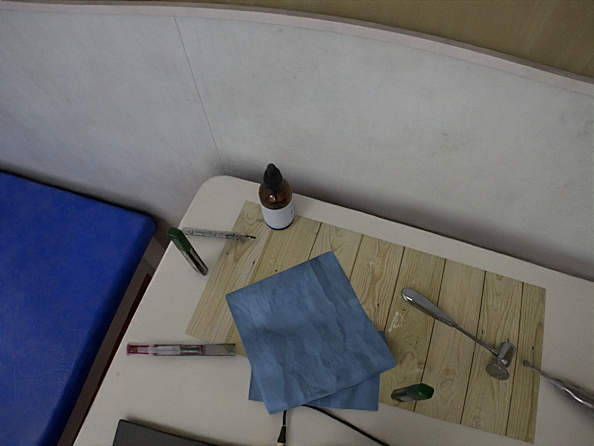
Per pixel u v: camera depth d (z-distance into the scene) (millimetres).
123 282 842
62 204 935
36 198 952
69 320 774
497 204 489
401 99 393
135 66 472
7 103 672
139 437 409
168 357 474
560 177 399
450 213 548
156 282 528
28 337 754
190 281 527
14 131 786
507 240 556
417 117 408
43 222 909
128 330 494
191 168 682
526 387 425
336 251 538
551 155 376
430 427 415
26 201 949
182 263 541
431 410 424
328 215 570
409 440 410
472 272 510
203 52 419
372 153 490
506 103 343
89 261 847
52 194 955
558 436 394
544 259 564
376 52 350
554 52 283
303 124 483
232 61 420
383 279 514
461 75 337
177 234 418
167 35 408
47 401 686
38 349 741
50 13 417
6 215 928
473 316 479
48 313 783
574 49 273
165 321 499
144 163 723
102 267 839
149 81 493
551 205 447
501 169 428
